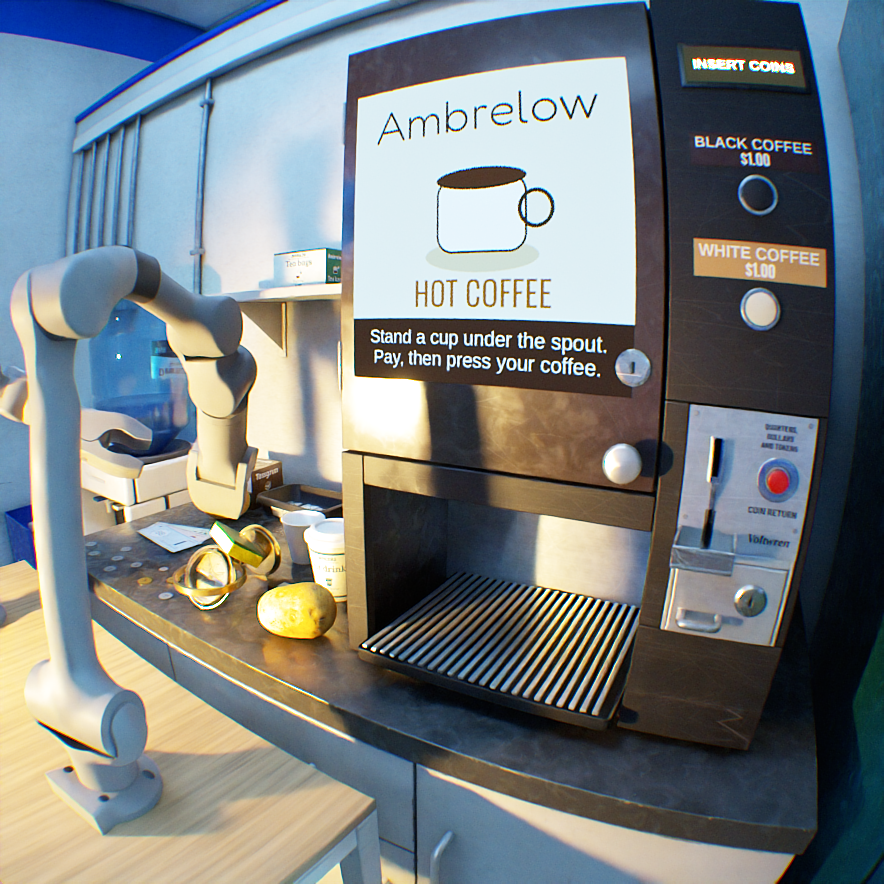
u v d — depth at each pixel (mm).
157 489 1254
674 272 417
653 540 464
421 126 500
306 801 455
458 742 515
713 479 419
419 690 604
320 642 699
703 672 456
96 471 1238
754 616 420
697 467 433
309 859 385
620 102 405
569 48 414
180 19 2011
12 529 1716
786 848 340
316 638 709
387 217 538
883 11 343
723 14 337
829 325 359
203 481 738
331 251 1079
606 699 532
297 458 1378
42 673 396
